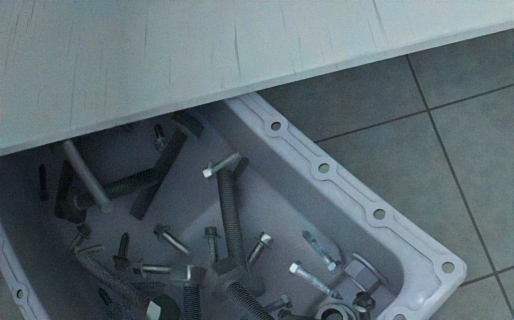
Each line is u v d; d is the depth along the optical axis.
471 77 0.698
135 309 0.484
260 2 0.443
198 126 0.594
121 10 0.434
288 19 0.433
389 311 0.369
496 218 0.591
